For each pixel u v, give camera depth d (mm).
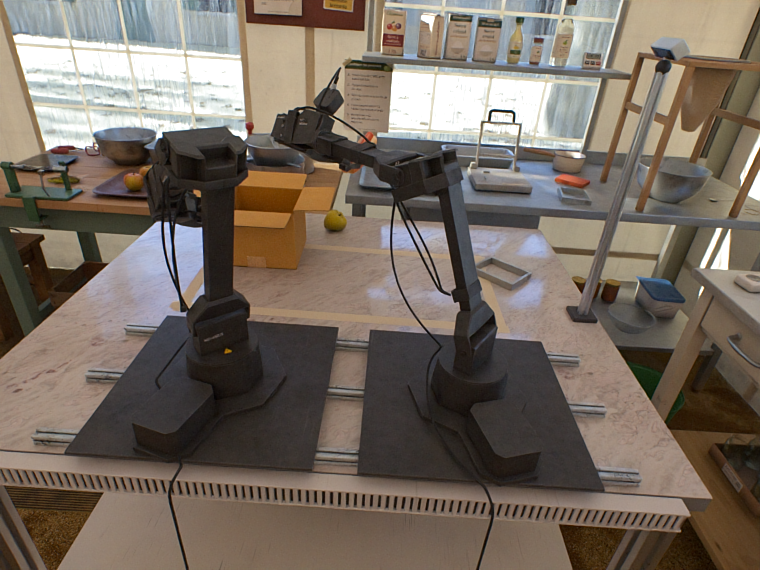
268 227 1150
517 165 2008
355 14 2118
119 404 820
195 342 819
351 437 823
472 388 804
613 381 995
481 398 815
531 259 1475
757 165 1667
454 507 746
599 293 2467
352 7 2103
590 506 738
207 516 1282
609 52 2037
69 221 1851
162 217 706
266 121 2380
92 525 1241
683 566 1489
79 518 1502
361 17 2123
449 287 1293
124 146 2045
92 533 1223
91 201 1755
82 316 1077
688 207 1834
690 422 2037
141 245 1395
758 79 2183
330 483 744
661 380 1546
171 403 756
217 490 746
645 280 2392
